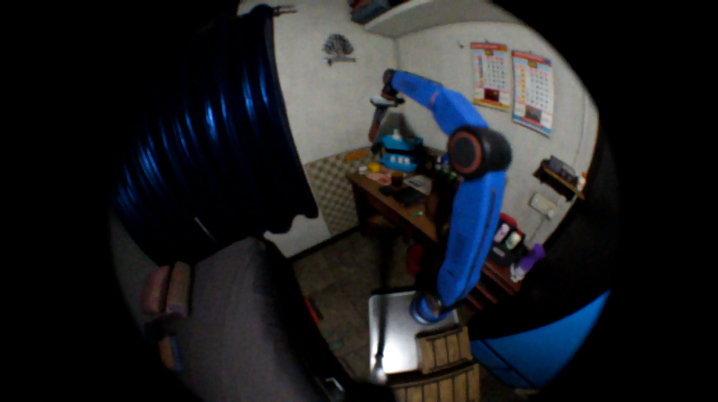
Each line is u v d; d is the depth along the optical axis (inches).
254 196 27.91
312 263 53.01
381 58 25.49
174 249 16.69
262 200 29.72
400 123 44.15
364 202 51.92
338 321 35.58
